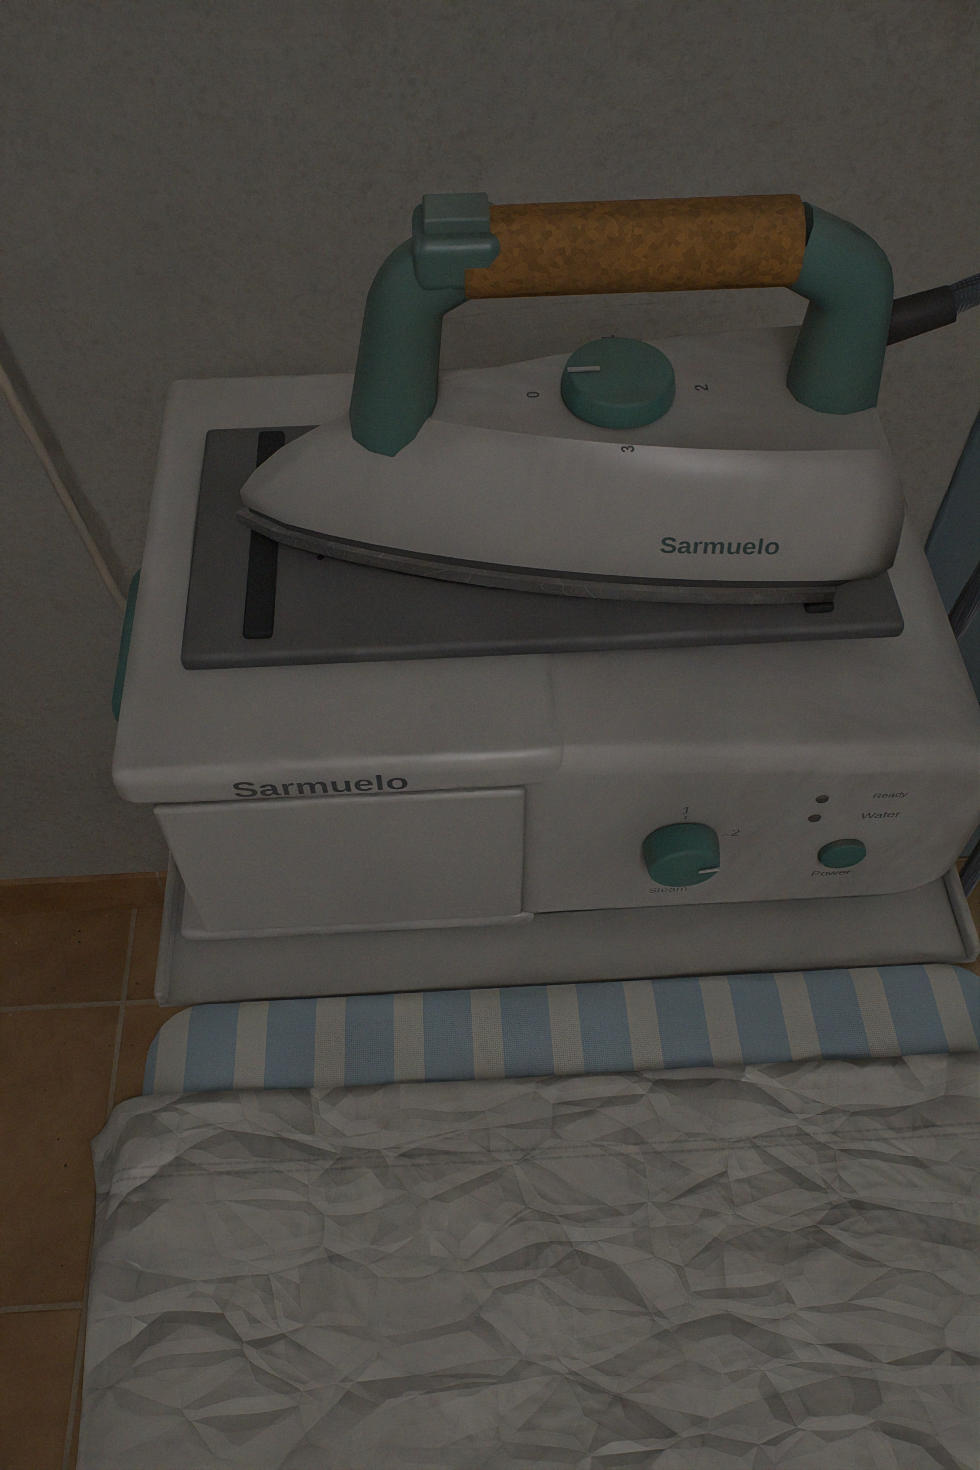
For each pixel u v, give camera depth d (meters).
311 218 0.802
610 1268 0.473
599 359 0.467
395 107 0.746
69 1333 1.263
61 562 1.047
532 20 0.709
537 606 0.497
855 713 0.490
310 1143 0.501
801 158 0.788
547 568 0.487
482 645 0.487
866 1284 0.469
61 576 1.061
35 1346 1.256
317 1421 0.443
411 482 0.473
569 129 0.763
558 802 0.490
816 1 0.710
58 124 0.742
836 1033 0.531
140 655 0.494
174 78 0.724
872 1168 0.494
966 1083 0.514
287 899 0.544
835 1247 0.477
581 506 0.465
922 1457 0.436
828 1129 0.503
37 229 0.797
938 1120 0.505
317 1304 0.466
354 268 0.834
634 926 0.583
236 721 0.474
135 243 0.809
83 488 0.980
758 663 0.501
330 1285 0.470
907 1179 0.492
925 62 0.742
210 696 0.481
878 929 0.582
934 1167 0.494
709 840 0.507
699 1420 0.443
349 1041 0.530
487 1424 0.443
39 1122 1.389
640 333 0.890
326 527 0.496
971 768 0.492
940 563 1.094
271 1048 0.528
